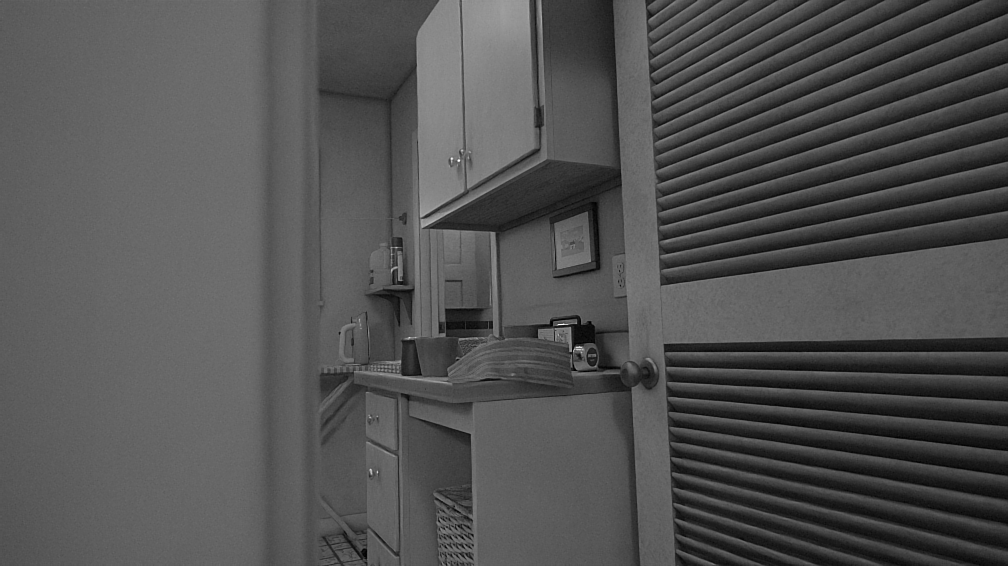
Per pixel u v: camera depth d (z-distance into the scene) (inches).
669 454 50.50
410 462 68.87
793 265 41.70
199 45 3.99
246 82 4.13
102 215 3.60
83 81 3.61
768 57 43.43
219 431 3.85
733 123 46.06
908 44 34.86
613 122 59.68
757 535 43.48
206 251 3.90
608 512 55.41
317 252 6.49
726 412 46.26
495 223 90.23
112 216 3.63
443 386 52.06
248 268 4.04
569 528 53.61
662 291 51.44
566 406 54.60
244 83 4.13
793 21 41.43
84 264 3.53
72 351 3.47
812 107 40.26
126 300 3.63
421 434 69.69
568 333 66.00
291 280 4.47
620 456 56.50
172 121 3.86
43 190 3.46
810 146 40.40
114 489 3.52
